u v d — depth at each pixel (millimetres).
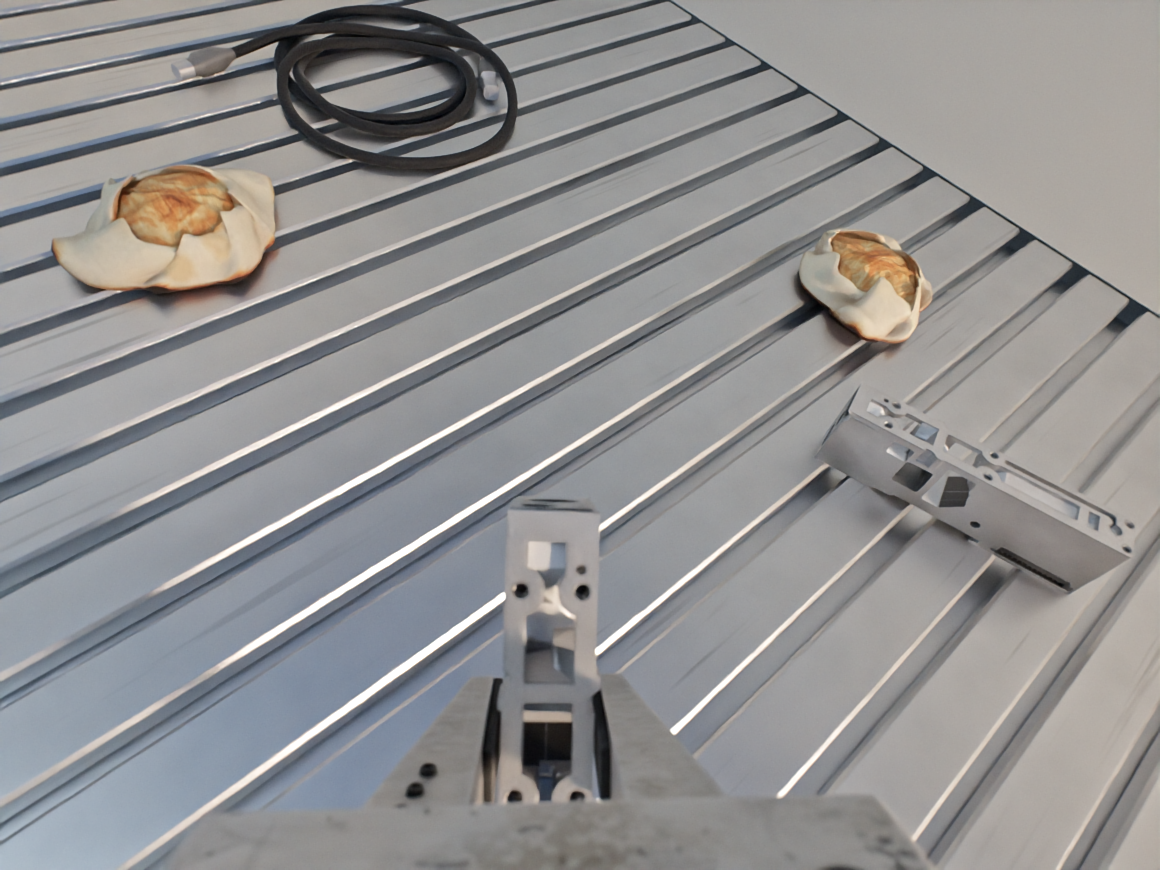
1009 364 363
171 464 266
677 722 238
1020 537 282
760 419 326
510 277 350
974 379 353
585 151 420
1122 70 368
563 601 143
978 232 428
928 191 446
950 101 434
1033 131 409
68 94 383
